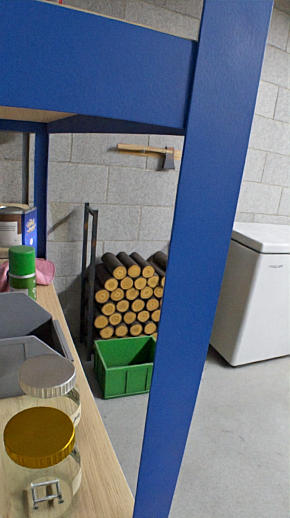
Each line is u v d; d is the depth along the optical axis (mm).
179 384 206
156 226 2183
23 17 102
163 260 2118
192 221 162
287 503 1300
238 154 157
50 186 1806
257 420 1761
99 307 2028
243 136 154
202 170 153
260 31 135
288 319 2183
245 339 2080
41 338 613
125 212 2055
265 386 2048
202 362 207
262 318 2066
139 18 1607
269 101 2128
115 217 2041
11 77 108
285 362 2329
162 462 235
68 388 367
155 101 133
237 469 1448
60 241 1963
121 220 2066
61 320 691
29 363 381
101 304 1936
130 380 1783
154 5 1609
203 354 204
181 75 133
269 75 2047
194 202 159
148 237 2193
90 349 2024
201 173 154
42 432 293
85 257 1991
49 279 865
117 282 1897
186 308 183
